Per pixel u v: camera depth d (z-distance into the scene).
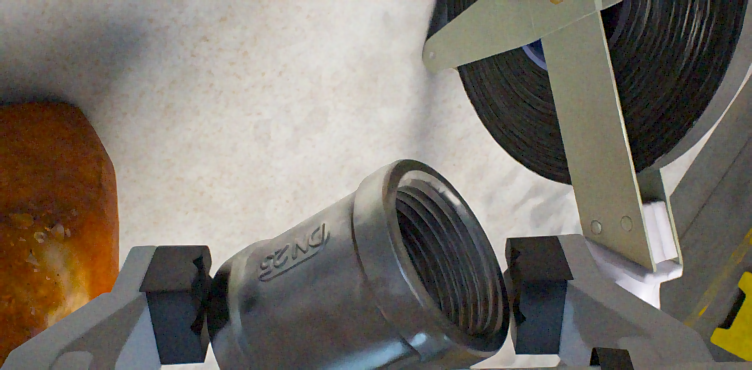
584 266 0.143
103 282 0.232
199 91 0.288
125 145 0.284
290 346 0.138
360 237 0.130
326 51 0.307
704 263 2.341
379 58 0.322
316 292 0.135
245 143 0.310
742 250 2.426
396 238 0.127
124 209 0.298
